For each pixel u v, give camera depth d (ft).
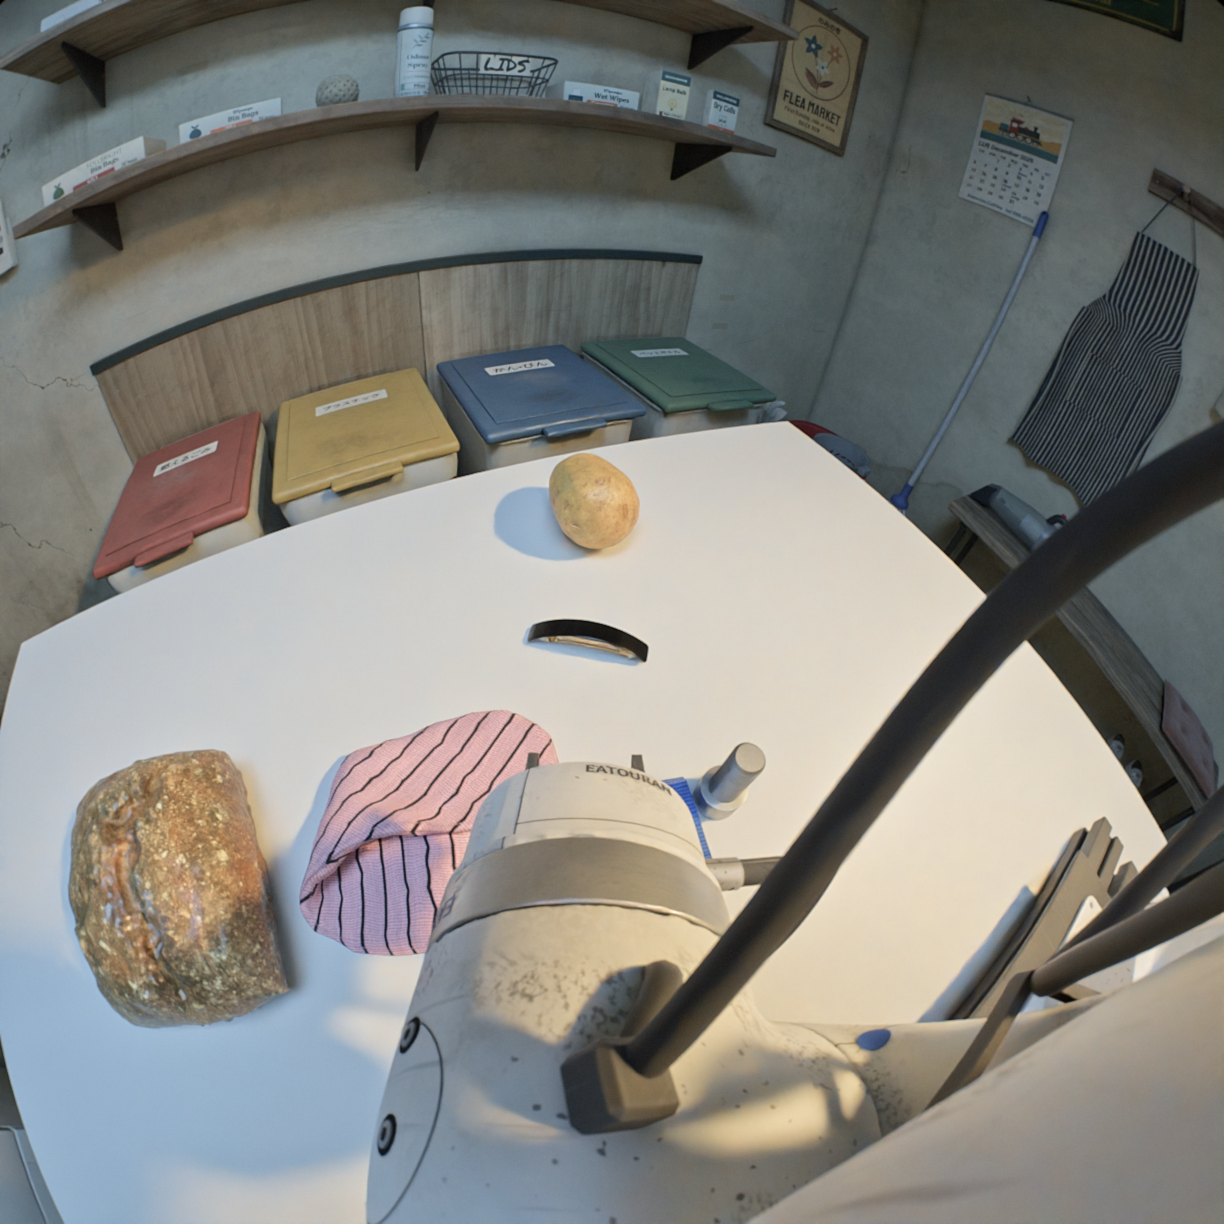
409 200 2.287
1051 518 3.163
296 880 0.734
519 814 0.426
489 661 1.121
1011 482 3.880
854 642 1.280
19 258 0.815
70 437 1.880
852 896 0.829
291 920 0.681
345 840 0.707
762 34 1.596
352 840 0.710
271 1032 0.526
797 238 3.804
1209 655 2.153
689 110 2.431
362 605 1.183
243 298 2.167
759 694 1.139
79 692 0.847
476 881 0.309
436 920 0.311
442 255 2.717
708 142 2.327
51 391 1.573
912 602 1.422
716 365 3.601
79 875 0.401
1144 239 1.461
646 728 1.054
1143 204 1.296
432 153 2.090
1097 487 2.890
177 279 1.774
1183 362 1.728
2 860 0.468
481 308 3.165
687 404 3.055
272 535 1.318
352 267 2.454
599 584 1.315
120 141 0.826
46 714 0.770
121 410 2.061
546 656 1.148
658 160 2.742
